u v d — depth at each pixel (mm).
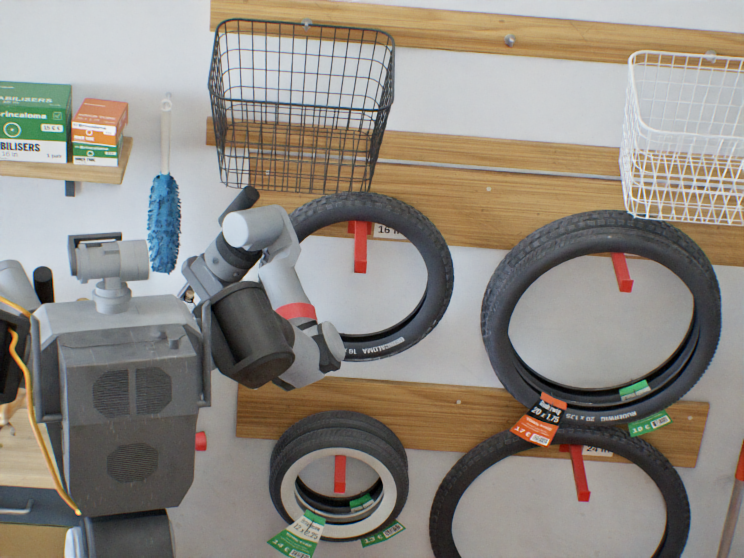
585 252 3260
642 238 3246
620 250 3258
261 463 3730
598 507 3799
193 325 2554
